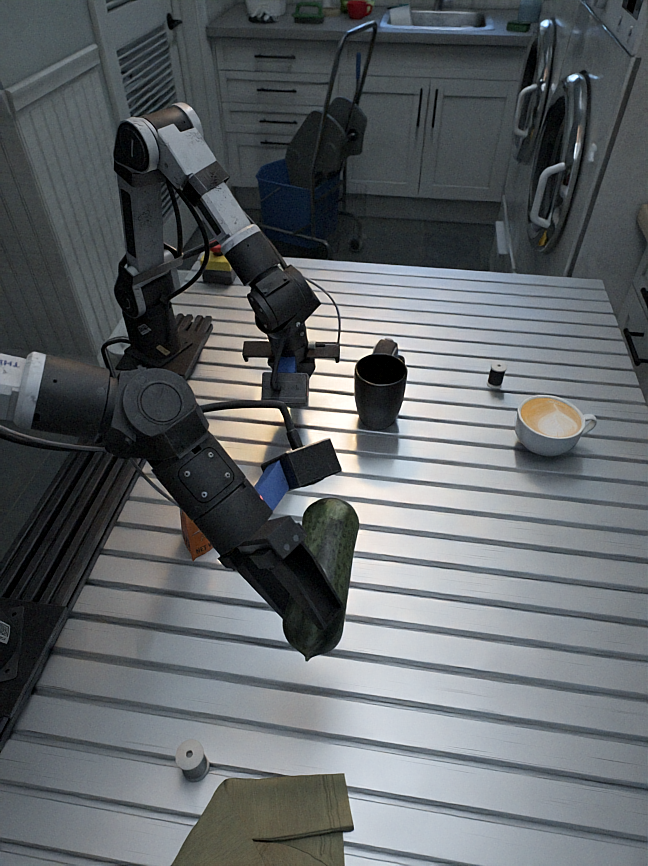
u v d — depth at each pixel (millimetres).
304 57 2828
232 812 569
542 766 613
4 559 761
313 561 457
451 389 1046
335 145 2480
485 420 988
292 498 870
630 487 882
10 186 1712
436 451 937
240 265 755
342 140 2451
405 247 3109
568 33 1731
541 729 650
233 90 2979
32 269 1905
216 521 470
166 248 969
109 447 497
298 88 2926
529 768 617
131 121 706
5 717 620
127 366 1038
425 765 614
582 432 932
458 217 3306
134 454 478
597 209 1366
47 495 837
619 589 772
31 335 2106
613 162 1292
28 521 804
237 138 3133
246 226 761
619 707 655
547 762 616
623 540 814
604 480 901
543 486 884
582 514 846
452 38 2642
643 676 679
